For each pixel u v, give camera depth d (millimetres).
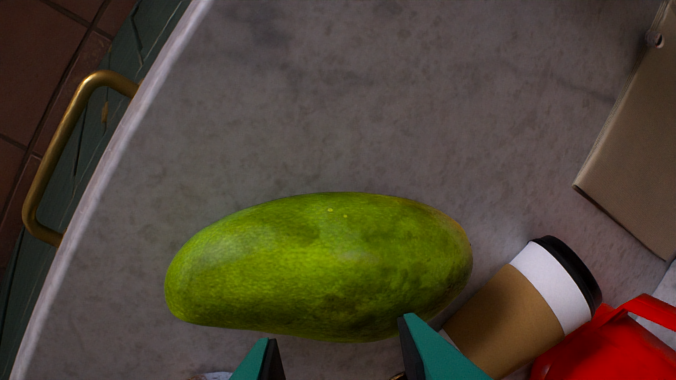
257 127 236
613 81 324
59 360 233
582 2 288
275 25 222
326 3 227
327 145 254
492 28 268
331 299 218
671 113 362
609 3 298
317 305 219
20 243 877
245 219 220
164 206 231
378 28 242
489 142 295
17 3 878
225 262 212
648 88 336
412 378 127
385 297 224
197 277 214
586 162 336
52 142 309
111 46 852
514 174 313
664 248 429
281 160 247
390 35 246
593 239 376
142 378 258
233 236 216
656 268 447
